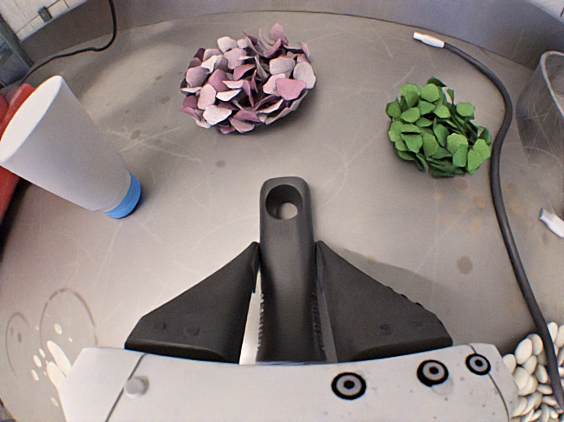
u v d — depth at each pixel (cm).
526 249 13.7
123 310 15.7
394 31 24.0
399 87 20.3
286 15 27.1
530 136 15.5
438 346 6.6
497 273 13.6
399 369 5.3
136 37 31.4
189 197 18.4
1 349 14.8
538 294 12.4
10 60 44.6
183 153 20.1
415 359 5.5
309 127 19.5
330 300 10.0
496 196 14.9
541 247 13.5
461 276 14.0
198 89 18.3
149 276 16.5
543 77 12.7
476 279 13.8
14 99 17.5
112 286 16.5
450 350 5.6
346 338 7.3
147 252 17.2
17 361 14.3
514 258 13.1
